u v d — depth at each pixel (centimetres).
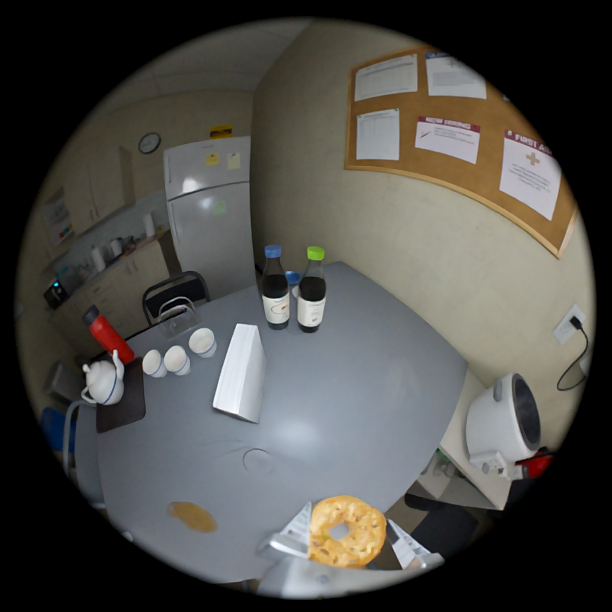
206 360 31.5
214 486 9.9
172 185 54.0
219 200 86.3
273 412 24.8
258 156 95.9
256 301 48.6
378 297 53.6
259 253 179.1
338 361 34.4
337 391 28.8
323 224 74.5
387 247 50.5
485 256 19.0
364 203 49.4
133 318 88.8
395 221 42.6
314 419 24.2
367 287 57.9
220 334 37.9
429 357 33.7
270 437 20.7
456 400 21.6
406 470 12.6
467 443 10.8
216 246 109.4
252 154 103.3
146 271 82.9
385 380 30.1
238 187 87.7
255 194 131.9
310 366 33.3
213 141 48.0
